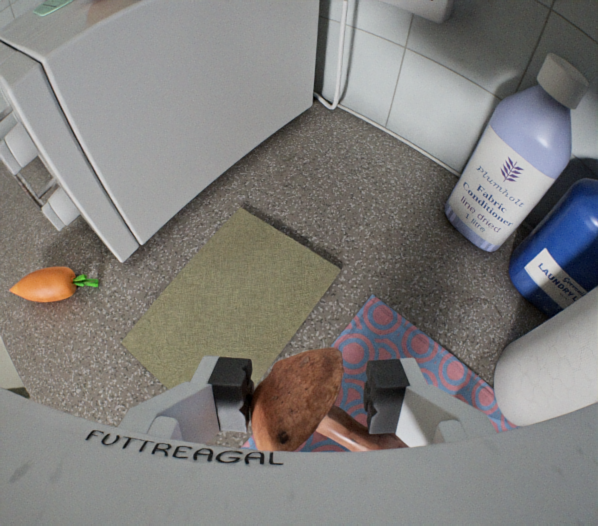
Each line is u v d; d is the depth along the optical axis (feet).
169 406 0.242
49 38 0.538
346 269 1.244
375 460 0.164
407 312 1.173
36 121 0.565
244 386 0.297
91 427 0.174
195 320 1.126
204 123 1.096
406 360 0.318
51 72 0.516
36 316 1.107
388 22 1.113
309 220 1.336
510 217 1.072
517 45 0.815
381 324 1.149
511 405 0.924
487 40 0.891
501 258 1.286
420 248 1.293
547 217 1.003
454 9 0.877
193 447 0.174
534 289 1.115
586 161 0.909
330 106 1.608
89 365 1.041
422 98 1.317
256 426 0.287
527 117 0.779
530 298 1.161
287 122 1.524
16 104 0.487
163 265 1.233
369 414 0.301
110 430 0.176
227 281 1.195
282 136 1.553
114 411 0.974
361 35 1.250
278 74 1.230
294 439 0.249
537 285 1.091
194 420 0.267
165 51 0.757
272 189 1.402
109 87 0.692
